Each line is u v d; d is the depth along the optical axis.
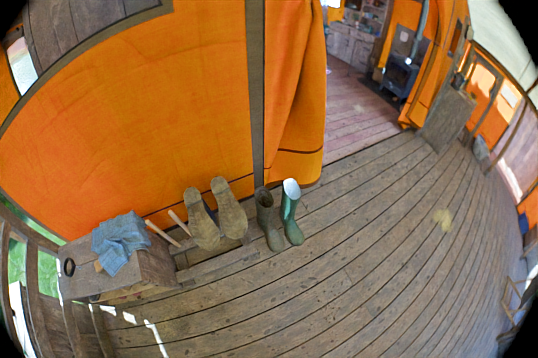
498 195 1.279
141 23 0.314
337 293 0.970
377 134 1.815
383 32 2.171
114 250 0.589
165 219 1.093
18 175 0.276
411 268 0.998
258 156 1.042
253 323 0.883
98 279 0.538
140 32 0.335
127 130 0.553
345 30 2.691
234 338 0.824
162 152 0.716
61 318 0.377
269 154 1.035
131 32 0.318
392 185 1.424
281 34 0.577
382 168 1.534
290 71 0.640
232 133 0.831
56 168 0.436
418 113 1.350
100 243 0.618
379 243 1.140
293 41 0.546
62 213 0.582
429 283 0.898
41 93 0.225
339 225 1.236
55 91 0.268
